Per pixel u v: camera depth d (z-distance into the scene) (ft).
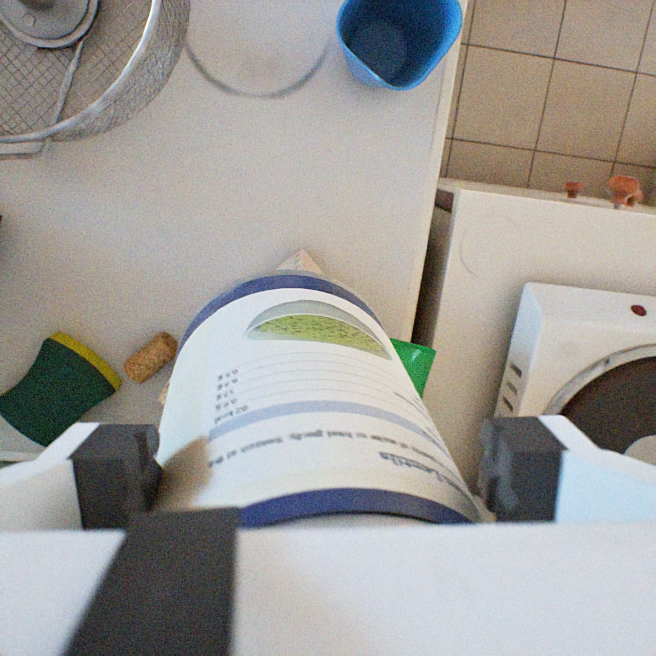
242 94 1.320
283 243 1.445
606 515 0.260
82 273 1.446
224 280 1.470
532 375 1.372
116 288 1.463
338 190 1.406
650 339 1.355
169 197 1.392
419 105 1.346
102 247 1.426
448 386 1.597
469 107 3.958
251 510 0.264
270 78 1.311
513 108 3.972
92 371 1.448
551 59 3.871
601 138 4.068
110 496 0.284
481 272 1.488
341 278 1.483
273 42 1.285
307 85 1.320
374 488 0.276
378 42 1.287
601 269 1.500
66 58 1.275
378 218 1.434
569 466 0.276
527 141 4.054
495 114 3.981
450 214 1.496
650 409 1.358
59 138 1.144
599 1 3.755
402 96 1.338
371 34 1.280
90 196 1.382
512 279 1.499
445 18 1.052
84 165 1.357
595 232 1.465
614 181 1.610
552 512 0.289
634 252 1.488
